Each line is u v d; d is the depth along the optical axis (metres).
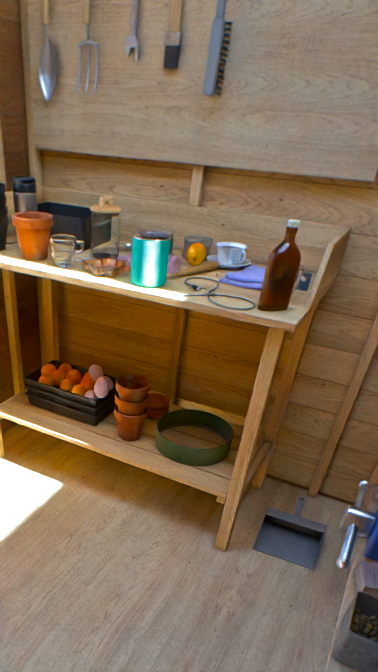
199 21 1.390
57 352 2.287
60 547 1.770
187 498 2.022
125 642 1.469
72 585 1.634
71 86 1.653
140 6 1.439
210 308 1.289
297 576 1.707
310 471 2.042
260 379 1.355
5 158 1.786
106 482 2.085
